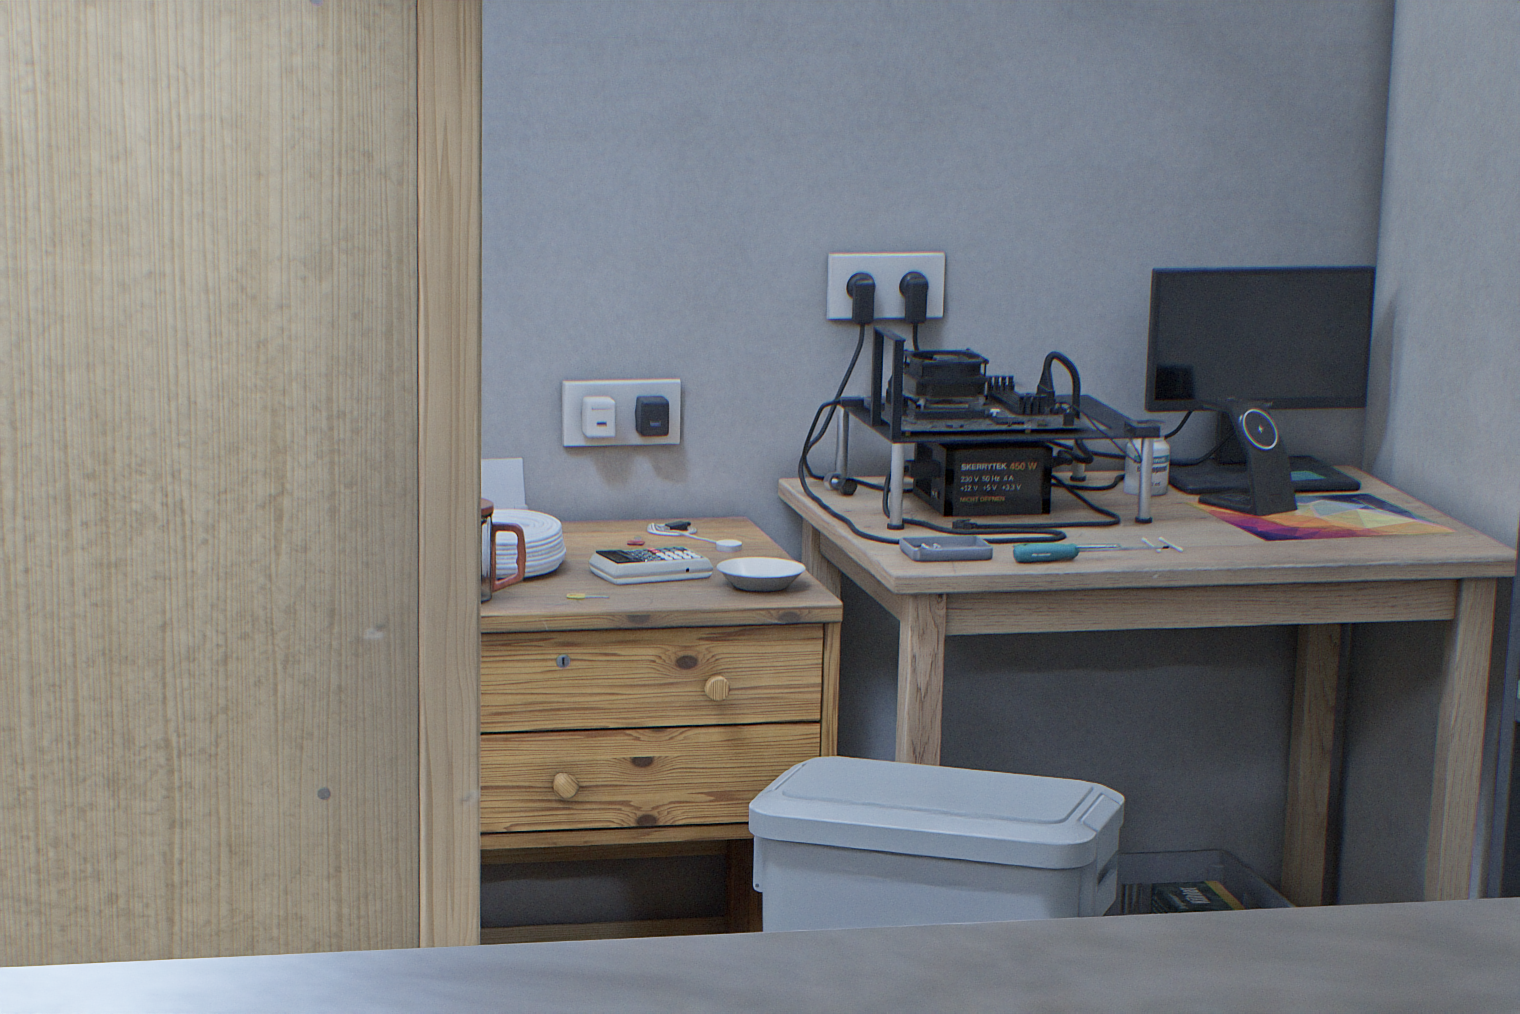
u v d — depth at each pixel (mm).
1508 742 4032
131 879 2613
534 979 320
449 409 2556
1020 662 5512
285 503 2557
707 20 5152
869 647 5460
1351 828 5631
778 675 4899
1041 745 5556
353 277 2521
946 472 5107
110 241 2483
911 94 5236
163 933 2628
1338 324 5340
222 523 2552
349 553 2575
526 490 5294
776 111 5206
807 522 5316
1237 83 5321
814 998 316
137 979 318
